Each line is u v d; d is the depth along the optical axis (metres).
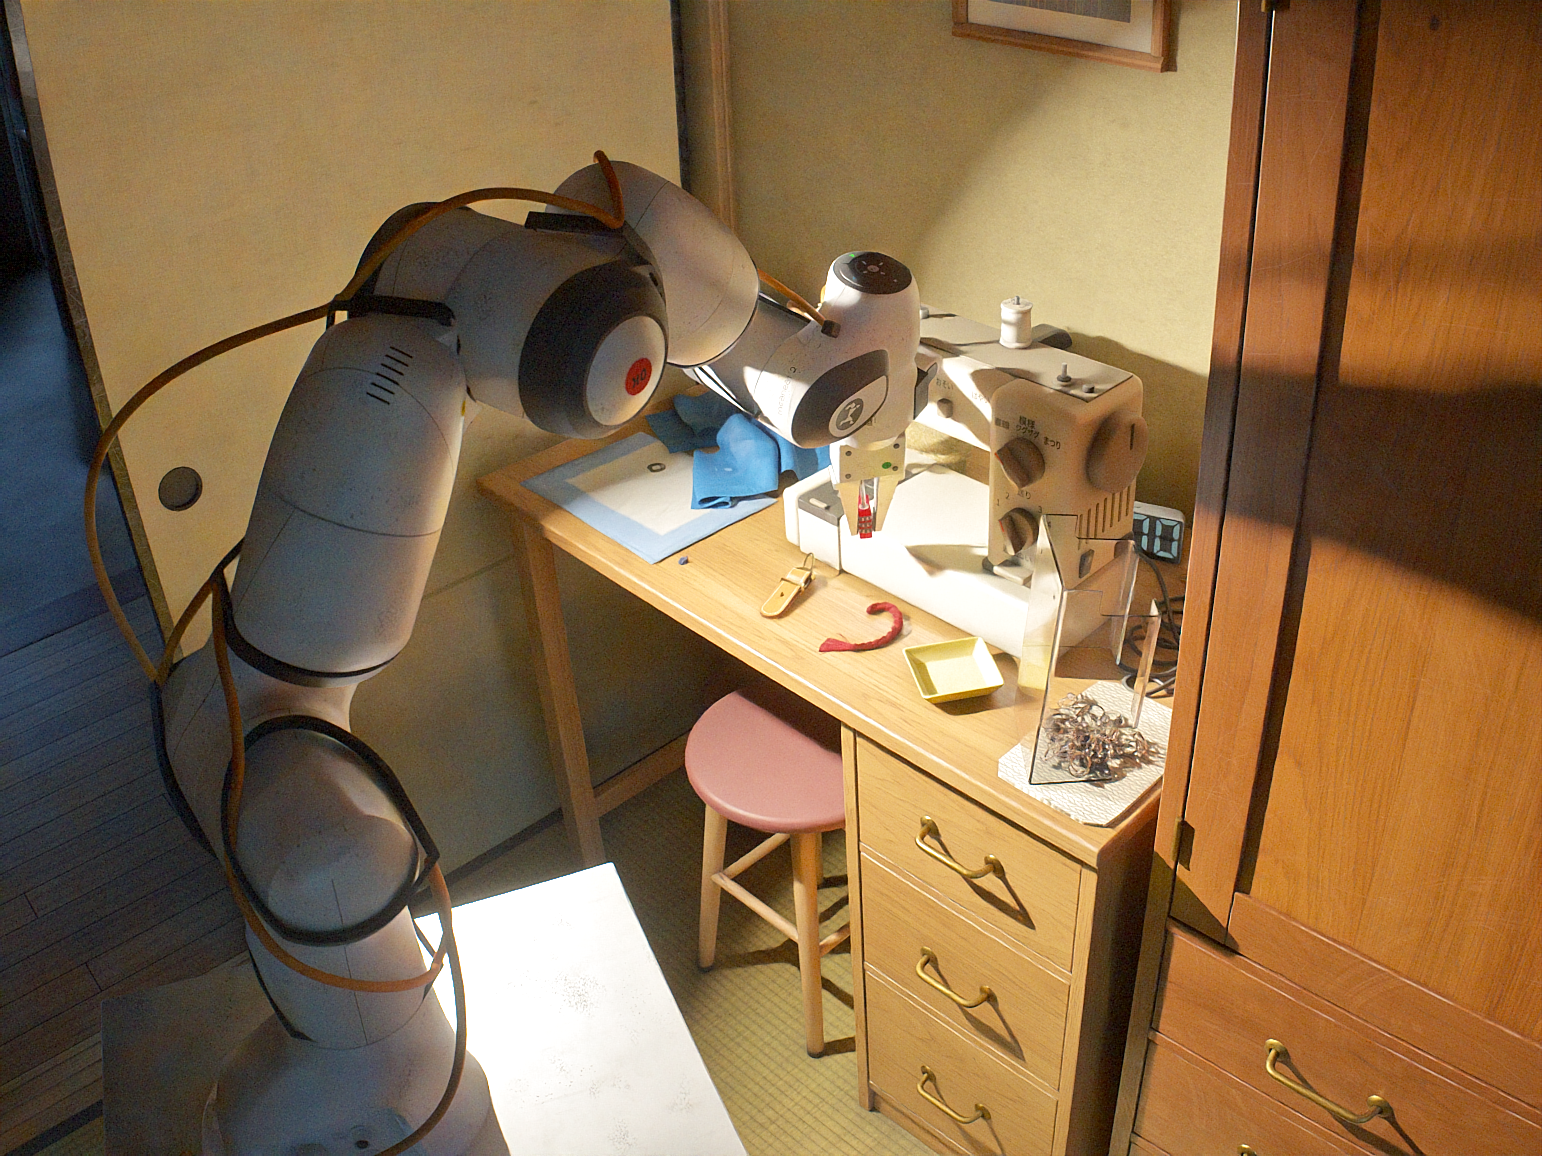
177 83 1.397
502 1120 0.924
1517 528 0.859
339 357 0.716
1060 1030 1.330
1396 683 0.964
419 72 1.627
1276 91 0.872
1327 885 1.070
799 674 1.396
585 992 1.042
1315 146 0.867
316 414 0.713
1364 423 0.916
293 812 0.697
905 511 1.536
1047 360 1.394
